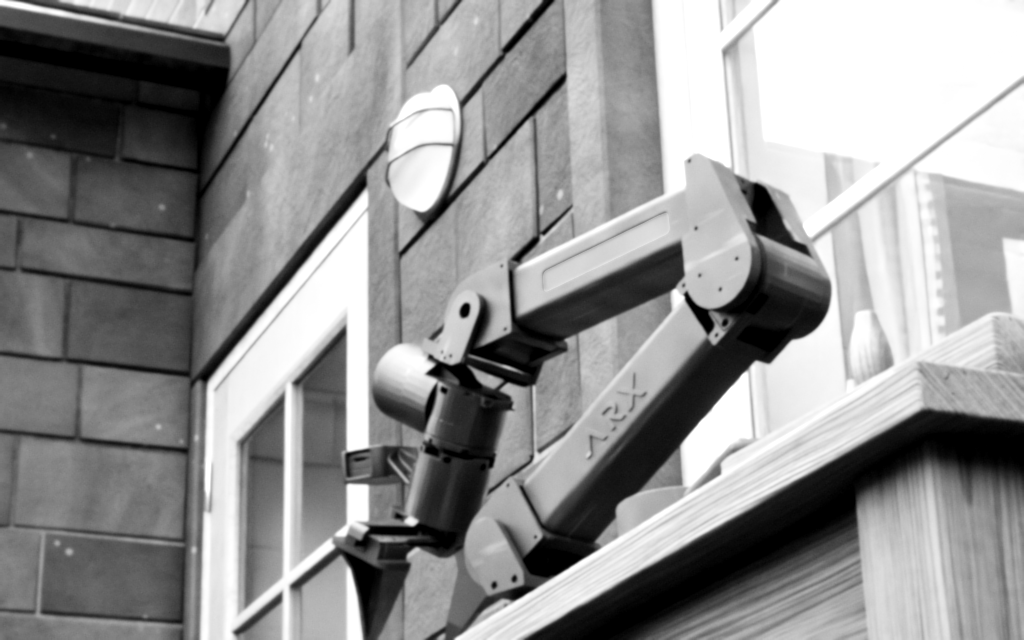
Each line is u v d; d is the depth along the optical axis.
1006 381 0.796
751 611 0.924
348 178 3.300
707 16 2.448
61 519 3.849
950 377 0.783
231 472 3.819
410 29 3.133
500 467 2.584
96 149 4.167
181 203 4.206
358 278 3.262
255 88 3.929
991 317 0.835
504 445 2.581
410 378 1.518
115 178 4.156
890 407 0.790
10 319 3.943
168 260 4.146
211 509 3.897
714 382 1.348
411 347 1.552
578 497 1.373
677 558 0.944
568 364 2.444
